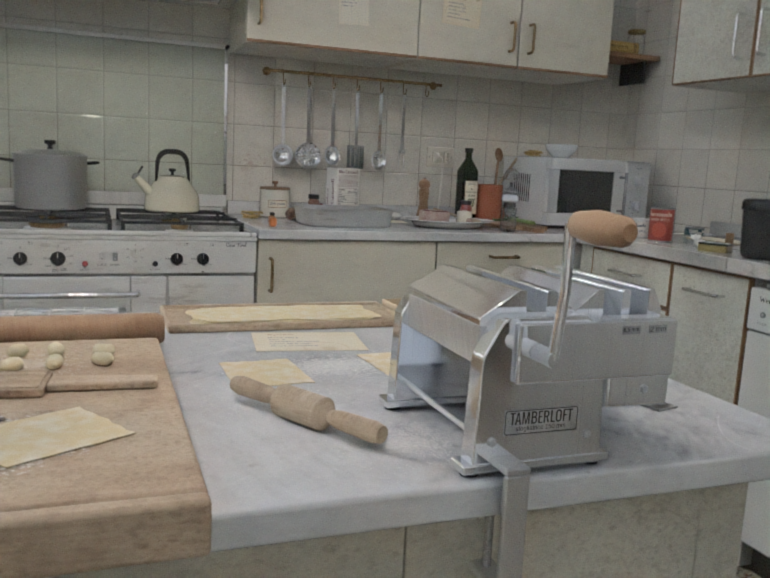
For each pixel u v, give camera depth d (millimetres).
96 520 487
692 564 773
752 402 2034
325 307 1241
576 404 640
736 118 2834
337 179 2776
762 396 2003
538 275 738
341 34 2577
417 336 771
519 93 3216
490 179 3237
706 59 2517
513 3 2776
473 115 3160
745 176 2798
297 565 614
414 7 2649
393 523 586
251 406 767
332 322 1137
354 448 670
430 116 3095
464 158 3179
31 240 2104
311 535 563
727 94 2873
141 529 498
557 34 2859
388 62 2813
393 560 645
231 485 583
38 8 2546
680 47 2628
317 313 1192
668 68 3166
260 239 2339
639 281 2448
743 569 2176
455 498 601
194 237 2256
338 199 2794
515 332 607
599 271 2642
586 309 653
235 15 2652
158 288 2236
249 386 763
